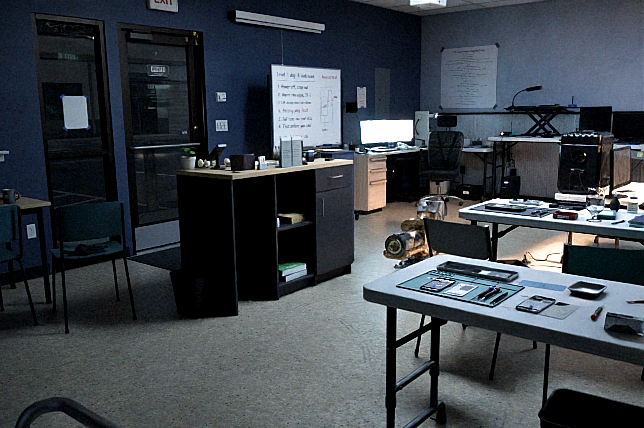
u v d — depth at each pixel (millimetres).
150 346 3435
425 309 1893
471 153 8998
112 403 2769
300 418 2611
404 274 2205
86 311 4055
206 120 6131
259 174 3930
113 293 4449
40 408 896
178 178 4108
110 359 3262
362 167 7491
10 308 4139
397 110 8956
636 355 1508
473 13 8676
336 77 6965
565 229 3161
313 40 7293
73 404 892
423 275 2179
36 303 4240
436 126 9003
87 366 3176
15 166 4677
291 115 6424
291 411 2673
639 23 7344
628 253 2354
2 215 3605
